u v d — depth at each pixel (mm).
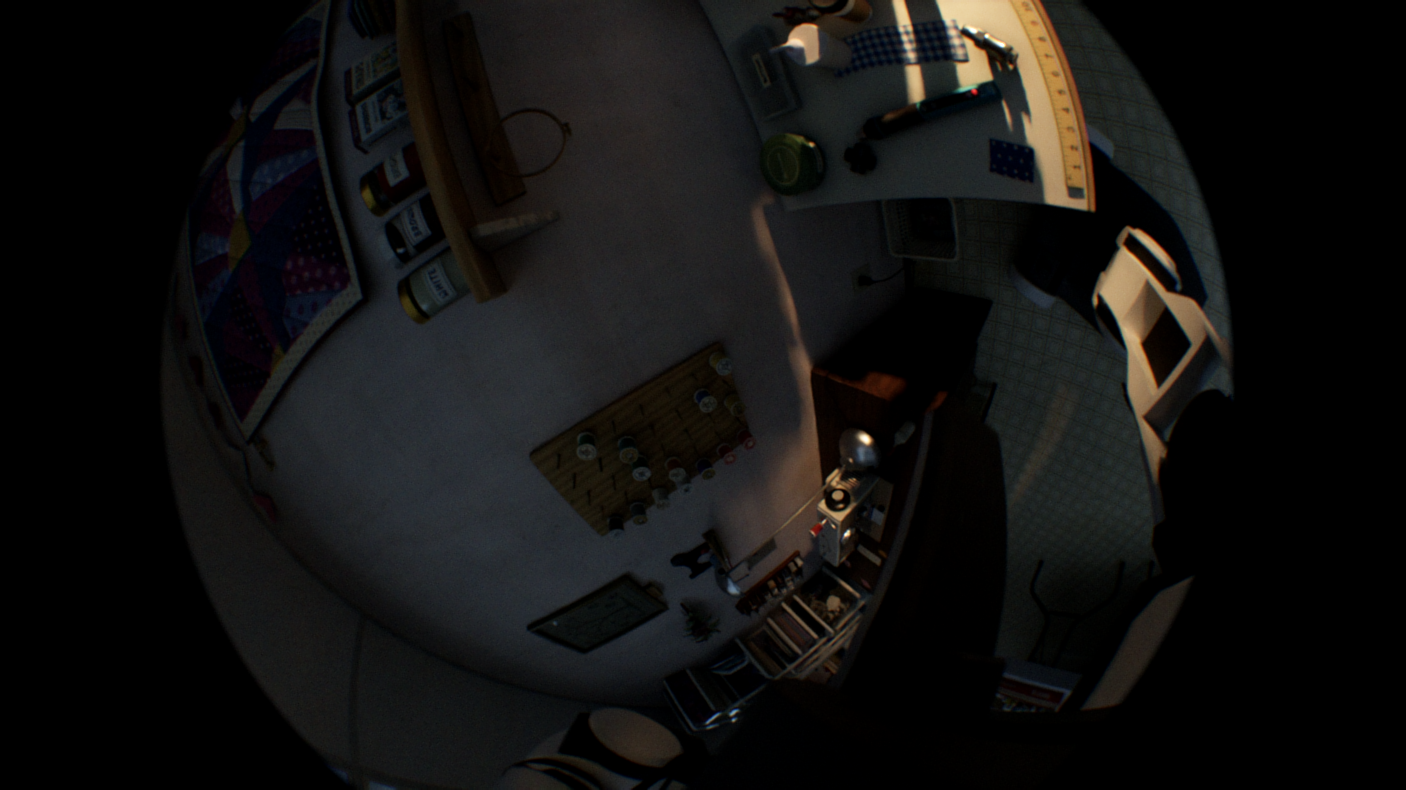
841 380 746
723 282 627
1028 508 812
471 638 526
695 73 439
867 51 238
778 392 807
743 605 1125
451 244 232
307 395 242
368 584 339
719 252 602
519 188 373
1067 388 555
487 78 269
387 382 347
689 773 88
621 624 785
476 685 492
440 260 271
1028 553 811
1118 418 333
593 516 611
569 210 439
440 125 241
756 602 1181
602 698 952
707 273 603
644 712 1147
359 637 239
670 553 793
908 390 622
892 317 921
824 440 939
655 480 666
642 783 62
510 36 244
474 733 294
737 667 1150
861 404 709
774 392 799
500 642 581
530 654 650
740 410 667
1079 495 520
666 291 572
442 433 423
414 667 338
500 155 336
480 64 240
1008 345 767
